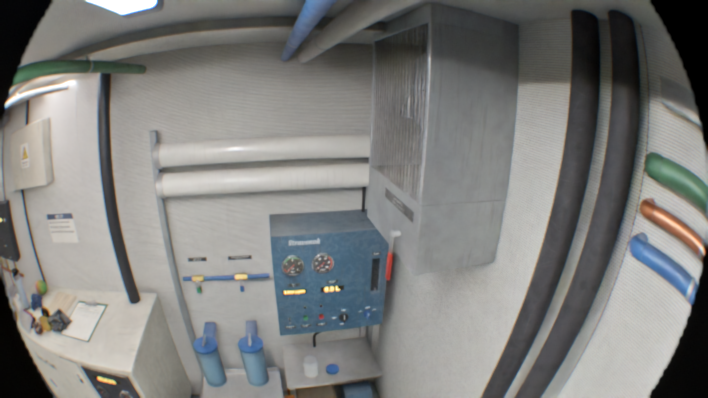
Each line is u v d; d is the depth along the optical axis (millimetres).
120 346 1078
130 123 1258
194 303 1604
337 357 1677
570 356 551
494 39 664
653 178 338
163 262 1495
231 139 1298
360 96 1484
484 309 907
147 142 1308
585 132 457
